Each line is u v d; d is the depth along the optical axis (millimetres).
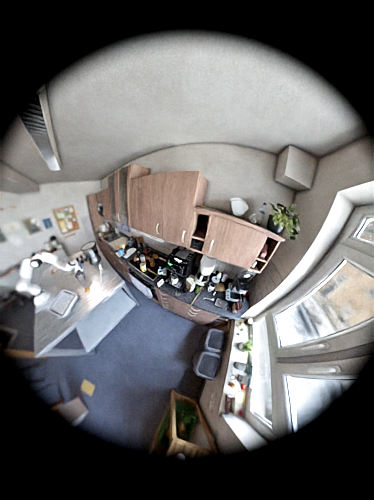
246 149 423
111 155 582
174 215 714
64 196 753
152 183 653
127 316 1041
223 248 661
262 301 595
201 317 917
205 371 335
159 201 711
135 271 1026
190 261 869
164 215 754
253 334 548
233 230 571
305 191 266
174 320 1217
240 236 564
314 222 222
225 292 915
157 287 908
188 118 247
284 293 450
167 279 984
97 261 925
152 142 536
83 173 723
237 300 788
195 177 509
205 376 287
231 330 766
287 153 203
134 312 1159
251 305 715
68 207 949
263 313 621
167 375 381
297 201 372
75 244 1396
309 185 208
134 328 899
